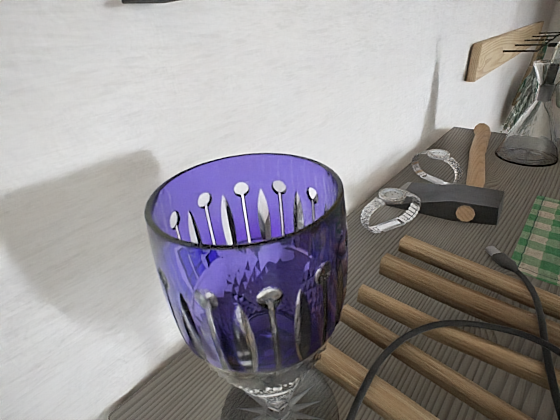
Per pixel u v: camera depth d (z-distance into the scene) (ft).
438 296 0.979
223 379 0.811
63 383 0.670
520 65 4.341
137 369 0.807
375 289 1.046
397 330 0.904
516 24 3.337
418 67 1.660
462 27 2.027
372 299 0.967
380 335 0.849
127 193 0.663
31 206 0.542
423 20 1.548
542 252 1.144
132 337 0.769
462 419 0.698
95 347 0.703
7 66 0.472
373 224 1.371
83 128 0.569
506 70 3.638
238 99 0.819
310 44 0.971
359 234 1.315
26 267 0.561
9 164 0.504
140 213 0.698
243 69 0.804
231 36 0.751
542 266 1.083
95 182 0.609
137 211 0.691
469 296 0.917
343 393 0.762
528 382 0.758
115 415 0.751
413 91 1.696
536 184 1.584
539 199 1.455
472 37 2.255
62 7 0.502
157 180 0.708
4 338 0.565
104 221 0.643
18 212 0.530
